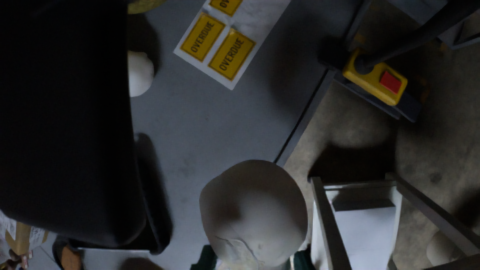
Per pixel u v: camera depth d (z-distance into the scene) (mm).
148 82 344
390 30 1122
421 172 1147
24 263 464
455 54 1065
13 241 350
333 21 327
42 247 457
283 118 348
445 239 1036
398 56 1127
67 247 404
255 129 355
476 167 1082
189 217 381
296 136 347
